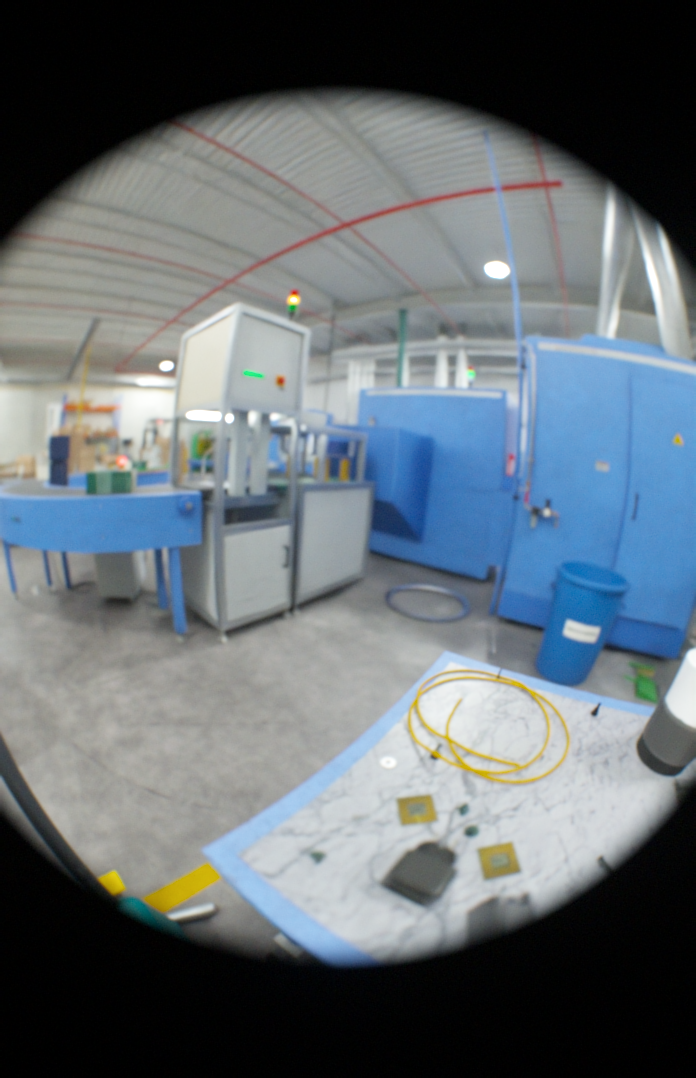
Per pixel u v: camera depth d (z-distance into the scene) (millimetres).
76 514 1281
